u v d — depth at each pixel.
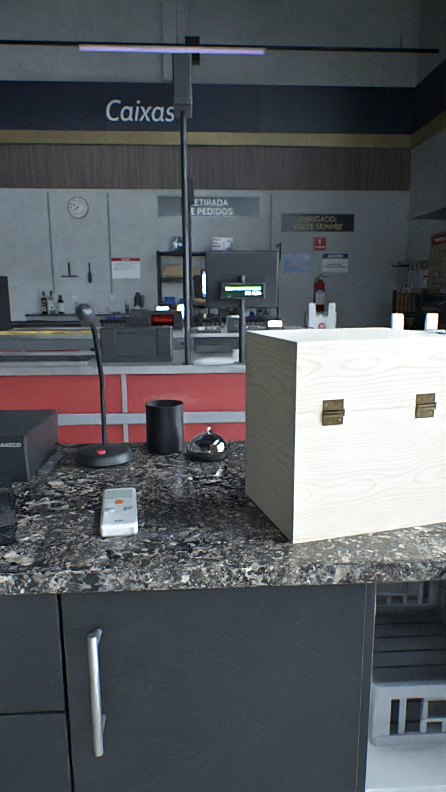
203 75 7.776
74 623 0.716
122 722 0.749
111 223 8.096
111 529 0.762
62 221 8.052
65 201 8.000
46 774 0.758
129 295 8.313
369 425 0.744
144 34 7.632
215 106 7.818
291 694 0.755
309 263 8.363
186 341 2.631
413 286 7.785
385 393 0.742
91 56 7.649
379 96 7.915
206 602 0.721
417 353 0.744
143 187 8.007
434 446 0.781
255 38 7.721
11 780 0.757
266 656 0.741
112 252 8.177
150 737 0.756
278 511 0.789
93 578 0.678
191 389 2.673
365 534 0.773
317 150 8.042
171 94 7.755
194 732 0.758
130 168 7.946
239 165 8.022
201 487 0.958
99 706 0.695
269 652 0.741
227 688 0.748
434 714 0.965
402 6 7.747
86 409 2.663
